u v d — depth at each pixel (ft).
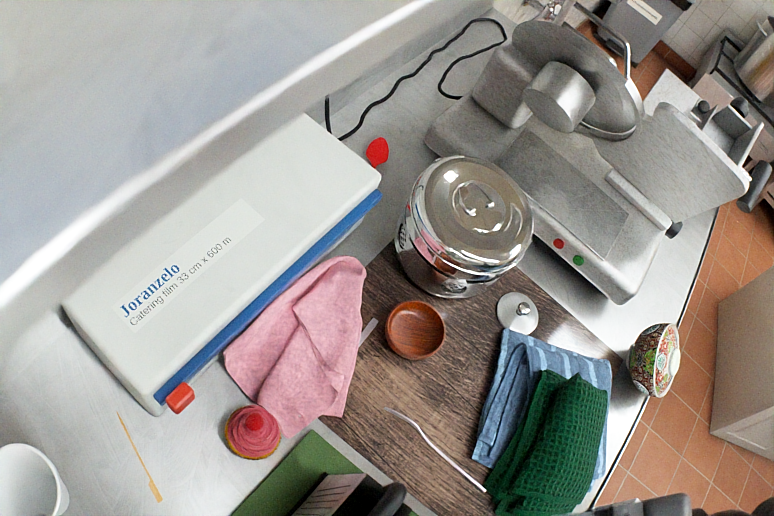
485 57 3.613
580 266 2.775
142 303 1.842
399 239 2.568
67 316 2.022
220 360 2.216
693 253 3.271
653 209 2.865
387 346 2.437
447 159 2.454
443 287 2.495
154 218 0.490
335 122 2.982
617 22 9.162
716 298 7.281
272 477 2.005
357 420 2.242
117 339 1.756
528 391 2.406
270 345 2.260
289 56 0.547
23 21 0.487
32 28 0.485
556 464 2.085
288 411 2.156
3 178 0.400
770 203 8.098
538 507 2.094
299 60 0.547
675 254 3.214
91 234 0.415
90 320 1.758
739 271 7.733
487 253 2.286
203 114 0.484
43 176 0.412
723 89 7.978
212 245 2.021
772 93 7.650
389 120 3.089
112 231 0.441
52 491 1.733
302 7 0.591
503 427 2.291
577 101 2.382
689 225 3.390
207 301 1.915
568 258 2.796
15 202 0.394
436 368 2.444
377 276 2.592
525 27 2.428
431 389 2.390
